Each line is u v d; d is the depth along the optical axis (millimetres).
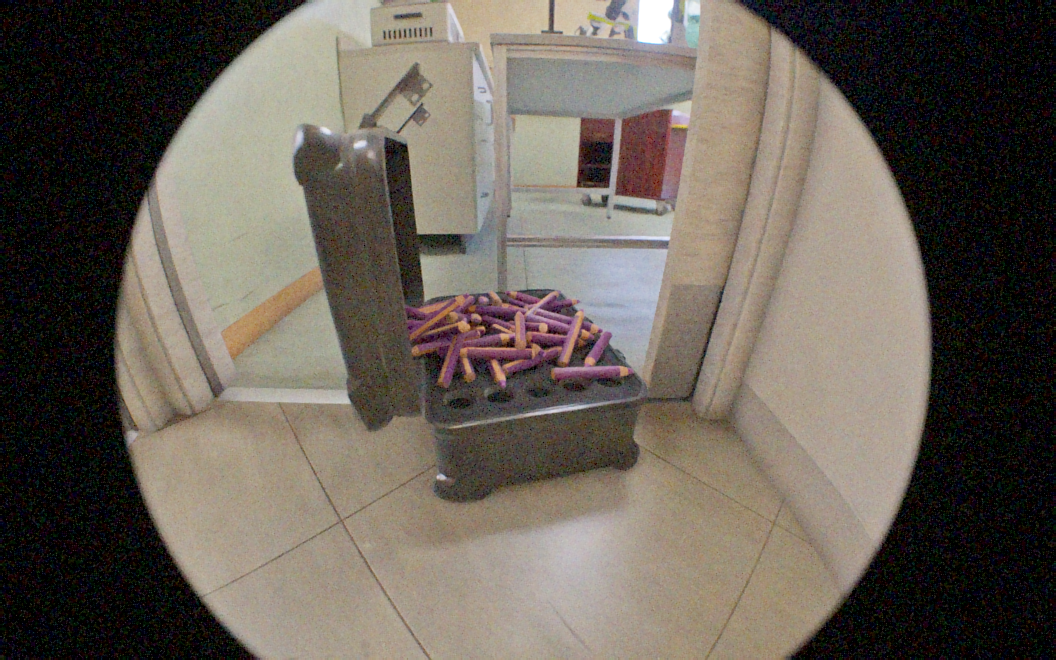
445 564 439
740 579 413
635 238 1127
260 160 932
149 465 531
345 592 398
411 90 318
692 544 462
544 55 871
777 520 486
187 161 660
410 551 452
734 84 455
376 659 336
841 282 414
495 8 3413
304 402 719
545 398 507
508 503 523
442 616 382
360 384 393
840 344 419
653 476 569
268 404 709
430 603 395
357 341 371
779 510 501
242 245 891
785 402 524
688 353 681
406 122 568
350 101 1391
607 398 509
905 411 316
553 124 4045
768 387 566
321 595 392
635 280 1430
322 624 362
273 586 393
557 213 2903
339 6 1217
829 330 438
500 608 393
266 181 970
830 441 430
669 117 2554
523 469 530
